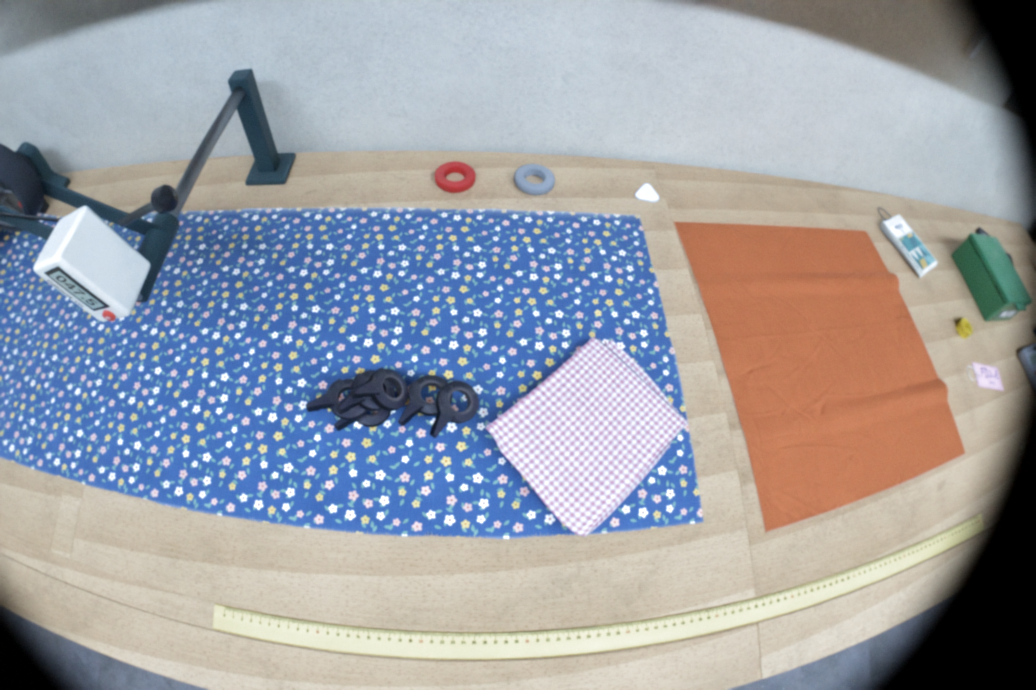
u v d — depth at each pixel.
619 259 0.633
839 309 0.594
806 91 0.621
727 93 0.646
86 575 0.361
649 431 0.483
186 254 0.621
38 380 0.489
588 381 0.511
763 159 0.749
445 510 0.444
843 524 0.416
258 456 0.465
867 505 0.425
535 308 0.585
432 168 0.729
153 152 0.738
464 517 0.440
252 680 0.328
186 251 0.624
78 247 0.297
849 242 0.677
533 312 0.581
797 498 0.439
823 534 0.412
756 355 0.550
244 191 0.696
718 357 0.550
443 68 0.640
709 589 0.391
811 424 0.488
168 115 0.676
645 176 0.737
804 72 0.593
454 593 0.397
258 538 0.415
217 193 0.694
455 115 0.709
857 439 0.476
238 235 0.642
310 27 0.576
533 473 0.445
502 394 0.519
